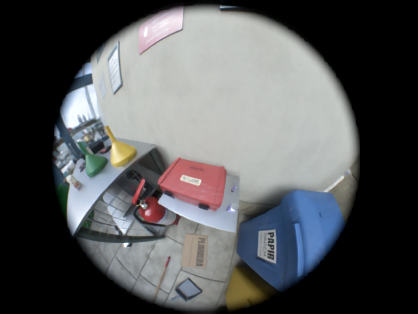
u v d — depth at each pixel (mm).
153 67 152
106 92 243
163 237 536
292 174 265
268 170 309
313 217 83
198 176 253
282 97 128
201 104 229
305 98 89
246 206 605
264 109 175
